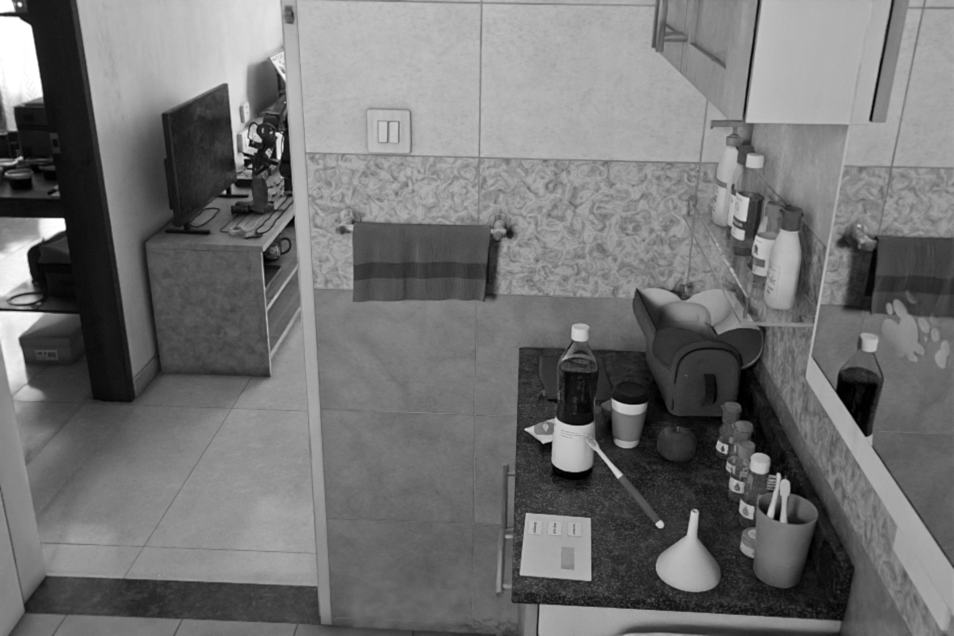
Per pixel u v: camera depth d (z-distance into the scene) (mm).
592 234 1962
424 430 2166
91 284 3332
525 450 1631
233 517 2836
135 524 2799
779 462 1532
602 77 1839
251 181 4280
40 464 3103
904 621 1083
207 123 3792
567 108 1865
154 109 3634
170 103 3794
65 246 3862
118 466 3095
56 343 3768
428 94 1869
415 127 1896
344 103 1886
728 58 1085
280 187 4303
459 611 2361
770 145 1724
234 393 3586
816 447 1404
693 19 1342
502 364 2090
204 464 3112
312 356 2114
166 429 3324
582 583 1302
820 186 1427
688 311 1939
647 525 1431
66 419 3384
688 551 1299
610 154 1896
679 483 1541
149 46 3571
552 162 1908
